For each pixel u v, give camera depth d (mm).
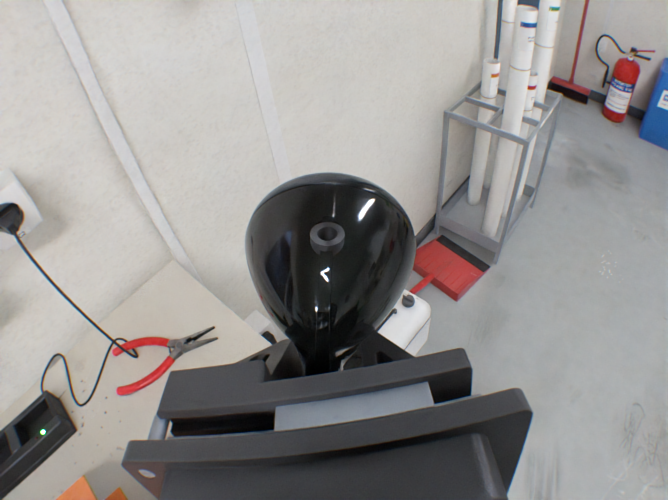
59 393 486
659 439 926
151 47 465
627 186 1665
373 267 121
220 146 642
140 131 515
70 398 480
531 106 1158
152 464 86
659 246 1404
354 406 95
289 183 132
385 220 127
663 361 1083
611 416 1007
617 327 1206
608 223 1526
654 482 857
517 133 1127
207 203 676
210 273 757
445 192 1565
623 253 1411
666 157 1788
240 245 790
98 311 581
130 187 542
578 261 1419
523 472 957
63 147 432
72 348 538
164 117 535
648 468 882
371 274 121
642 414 986
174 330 548
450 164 1478
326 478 80
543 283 1377
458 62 1167
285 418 96
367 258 121
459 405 86
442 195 1442
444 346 1269
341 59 767
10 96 351
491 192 1331
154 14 443
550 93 1244
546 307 1309
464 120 1155
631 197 1613
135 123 503
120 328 558
